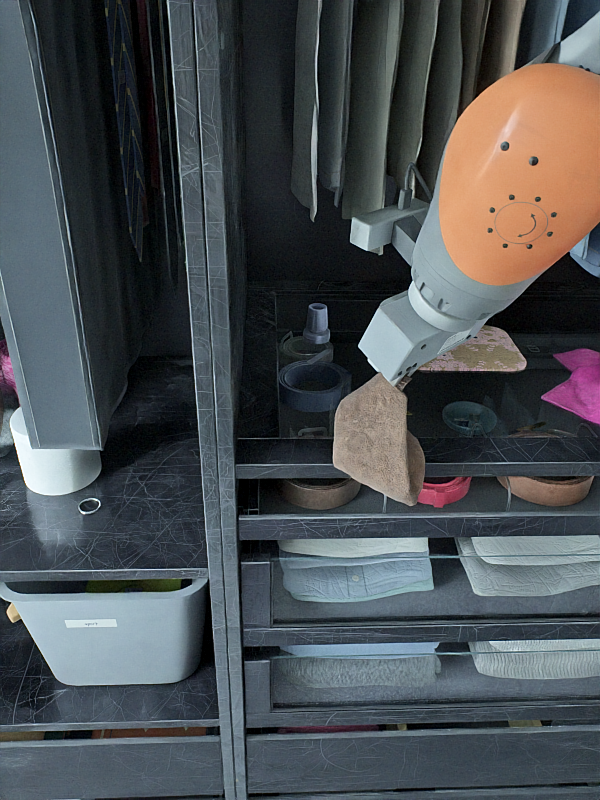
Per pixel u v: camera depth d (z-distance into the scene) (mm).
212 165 511
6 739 1027
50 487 864
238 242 790
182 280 1155
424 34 665
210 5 453
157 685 976
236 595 782
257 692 896
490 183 426
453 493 780
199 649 974
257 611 805
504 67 679
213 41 465
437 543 989
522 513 739
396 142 782
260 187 1073
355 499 795
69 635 886
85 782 1003
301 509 776
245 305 1045
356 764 1009
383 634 840
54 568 758
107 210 743
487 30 793
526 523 743
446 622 836
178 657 935
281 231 1115
